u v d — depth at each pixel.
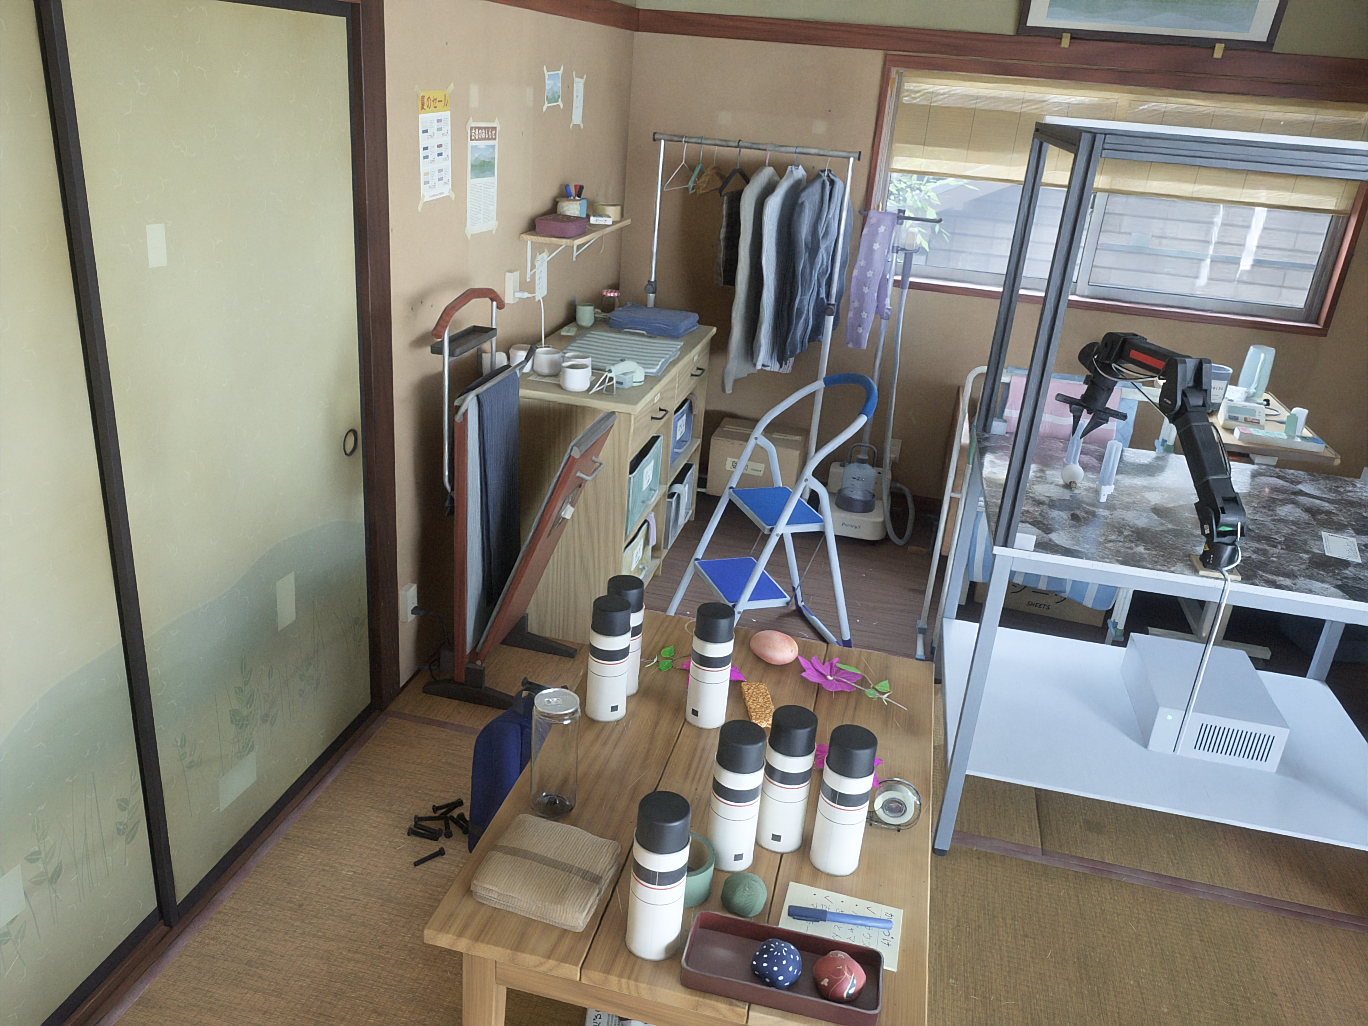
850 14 4.021
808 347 4.508
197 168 1.873
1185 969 2.275
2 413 1.593
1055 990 2.194
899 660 1.986
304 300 2.266
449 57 2.714
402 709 2.944
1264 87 3.777
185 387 1.935
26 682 1.725
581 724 1.713
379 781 2.647
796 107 4.182
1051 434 3.114
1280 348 4.079
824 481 4.696
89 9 1.587
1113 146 1.928
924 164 4.173
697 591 3.755
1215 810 2.421
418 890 2.314
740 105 4.229
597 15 3.700
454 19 2.708
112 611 1.894
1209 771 2.563
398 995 2.054
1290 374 4.103
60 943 1.904
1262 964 2.306
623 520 3.164
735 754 1.355
